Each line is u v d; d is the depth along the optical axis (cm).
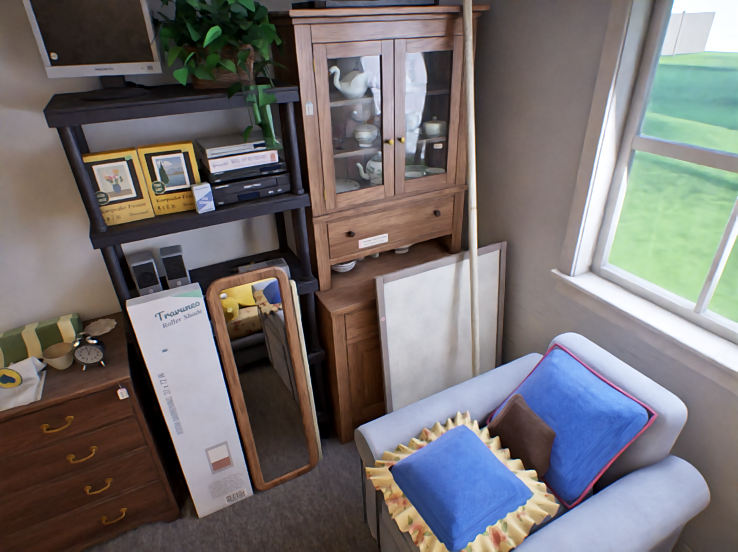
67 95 154.2
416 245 248.9
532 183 205.5
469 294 222.1
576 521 132.3
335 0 156.8
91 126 168.7
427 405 172.5
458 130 207.1
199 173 177.6
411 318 210.1
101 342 167.5
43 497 171.1
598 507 135.7
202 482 199.5
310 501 212.6
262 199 172.7
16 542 173.9
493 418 170.2
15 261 176.0
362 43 169.9
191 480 196.5
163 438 221.9
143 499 193.3
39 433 159.7
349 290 210.0
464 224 258.8
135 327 161.5
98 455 174.2
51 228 176.9
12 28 147.4
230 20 144.6
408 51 179.6
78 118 132.6
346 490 216.9
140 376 202.1
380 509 173.4
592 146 172.2
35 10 133.6
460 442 147.6
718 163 146.1
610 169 177.8
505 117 209.9
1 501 164.2
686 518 138.4
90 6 135.6
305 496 214.9
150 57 144.2
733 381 148.2
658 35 152.4
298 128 179.2
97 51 141.0
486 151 227.1
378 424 165.3
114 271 157.0
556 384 156.4
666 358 168.6
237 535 199.5
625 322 179.0
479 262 218.1
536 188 204.1
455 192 221.7
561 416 149.7
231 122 190.7
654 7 151.2
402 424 164.9
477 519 130.4
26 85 155.1
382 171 199.0
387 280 195.4
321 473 225.5
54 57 139.6
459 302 220.8
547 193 199.2
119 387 166.2
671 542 157.1
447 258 206.8
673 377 168.0
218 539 198.2
